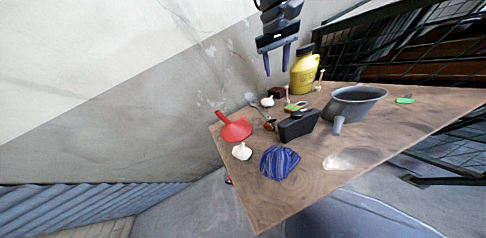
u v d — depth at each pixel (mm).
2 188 345
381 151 184
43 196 436
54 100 260
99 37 221
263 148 288
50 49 208
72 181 451
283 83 551
